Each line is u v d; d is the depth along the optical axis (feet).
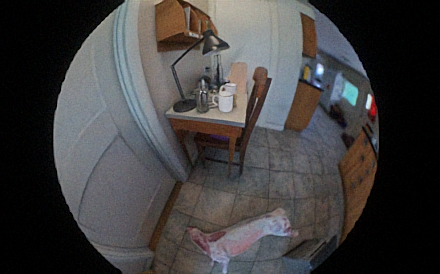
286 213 2.210
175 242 1.777
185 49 1.910
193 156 3.789
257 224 1.772
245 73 2.158
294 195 2.591
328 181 2.447
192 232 1.873
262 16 1.582
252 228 1.703
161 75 1.589
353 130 3.426
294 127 4.907
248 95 4.403
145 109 1.420
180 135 2.451
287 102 3.944
